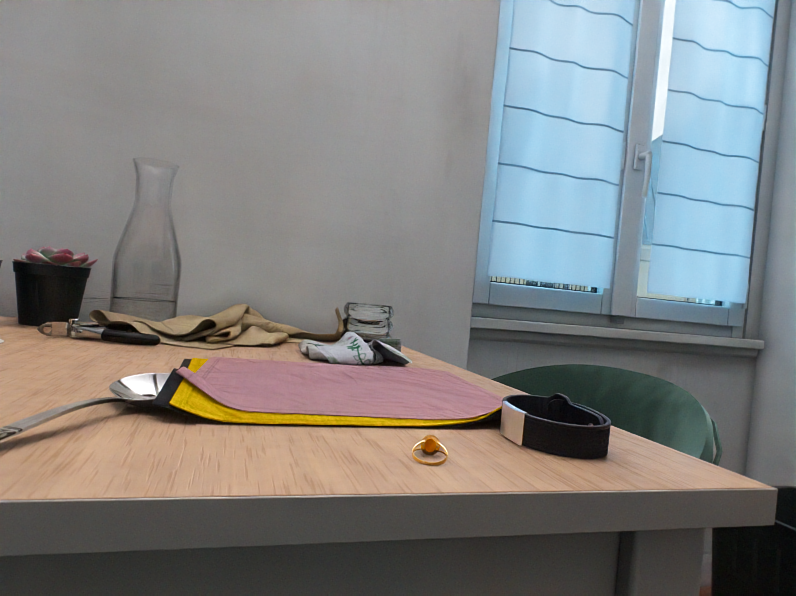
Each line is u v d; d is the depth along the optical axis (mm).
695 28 1625
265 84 1003
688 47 1620
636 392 741
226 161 987
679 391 674
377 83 1070
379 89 1072
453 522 255
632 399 741
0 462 242
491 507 261
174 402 335
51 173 901
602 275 1556
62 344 622
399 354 682
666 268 1630
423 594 290
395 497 247
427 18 1098
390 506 246
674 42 1613
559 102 1493
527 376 911
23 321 780
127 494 220
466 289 1150
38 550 208
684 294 1669
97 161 922
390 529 247
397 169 1091
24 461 246
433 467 291
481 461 310
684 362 1735
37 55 888
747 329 1815
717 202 1690
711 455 550
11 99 879
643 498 285
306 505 236
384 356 735
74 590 244
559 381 870
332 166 1049
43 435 286
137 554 250
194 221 974
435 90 1110
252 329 868
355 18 1051
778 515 1414
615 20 1516
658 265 1626
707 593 1739
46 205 901
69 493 216
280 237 1023
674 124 1620
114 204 933
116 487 226
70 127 907
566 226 1516
